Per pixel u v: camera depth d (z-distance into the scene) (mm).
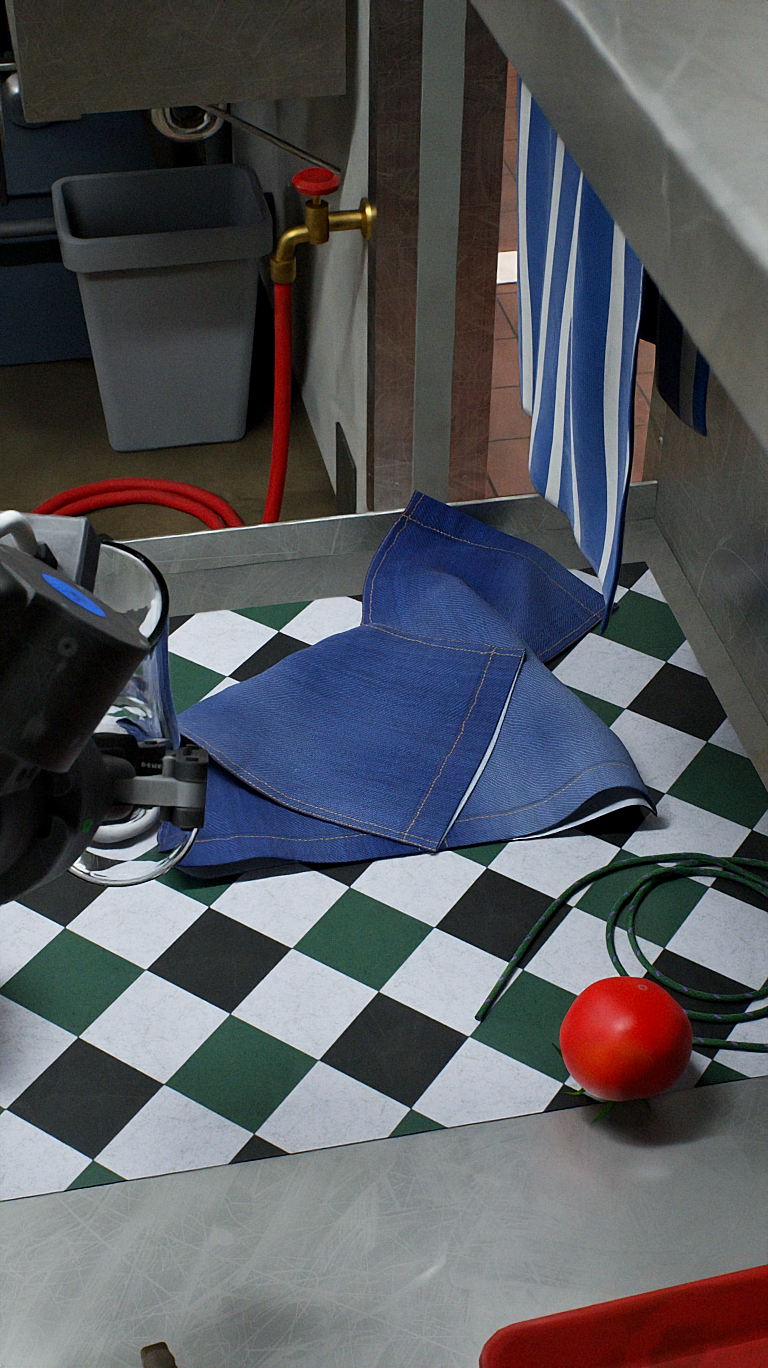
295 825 1141
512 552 1335
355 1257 925
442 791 1165
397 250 2429
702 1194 955
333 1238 933
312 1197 951
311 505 2959
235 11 2304
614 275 901
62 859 669
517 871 1121
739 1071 1012
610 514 985
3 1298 906
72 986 1051
